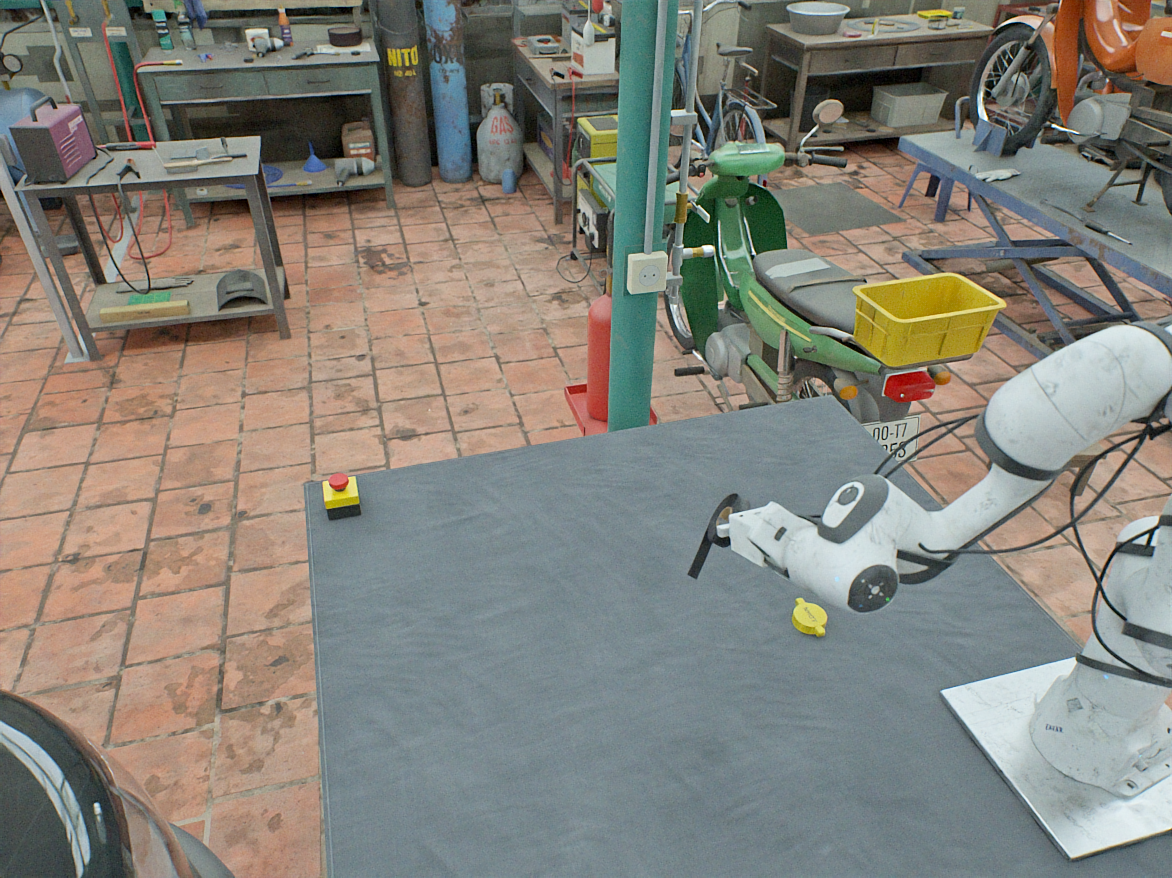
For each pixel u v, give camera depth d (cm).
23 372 378.6
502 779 130.9
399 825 125.0
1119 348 93.1
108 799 107.7
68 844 99.4
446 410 355.6
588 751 134.7
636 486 187.4
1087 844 121.7
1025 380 99.4
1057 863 120.9
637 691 143.8
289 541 291.7
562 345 398.2
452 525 177.3
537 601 160.2
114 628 261.0
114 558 285.4
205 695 241.2
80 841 100.3
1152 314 419.6
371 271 461.8
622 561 168.7
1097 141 367.0
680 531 175.7
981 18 633.5
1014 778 129.7
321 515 179.8
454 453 331.4
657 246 192.2
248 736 230.5
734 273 321.4
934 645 151.8
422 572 166.3
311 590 162.6
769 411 210.7
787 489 186.5
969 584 163.7
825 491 185.9
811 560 112.9
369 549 171.5
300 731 231.7
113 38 473.5
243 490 313.6
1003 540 291.7
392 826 124.9
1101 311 416.1
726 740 136.3
